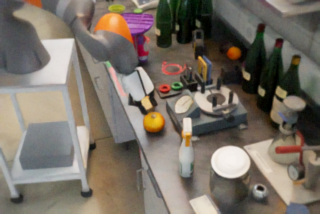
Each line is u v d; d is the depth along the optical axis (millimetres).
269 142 1486
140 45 1905
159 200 1600
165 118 1626
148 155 1462
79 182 2545
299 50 1573
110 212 2356
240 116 1555
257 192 1272
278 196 1303
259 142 1501
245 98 1717
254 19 1796
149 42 2128
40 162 2314
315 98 1472
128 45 1388
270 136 1526
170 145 1500
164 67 1925
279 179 1345
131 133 2656
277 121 1527
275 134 1534
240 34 2016
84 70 3579
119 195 2452
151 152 1473
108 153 2741
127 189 2487
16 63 1947
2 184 2556
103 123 2993
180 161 1336
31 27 1932
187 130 1229
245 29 1832
